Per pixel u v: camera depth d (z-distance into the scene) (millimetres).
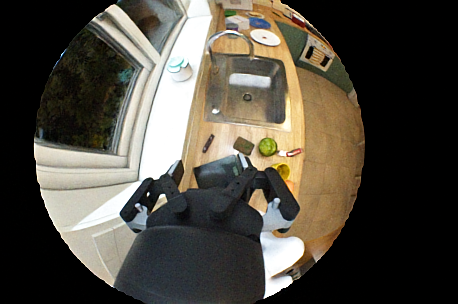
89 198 211
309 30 473
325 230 857
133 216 81
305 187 1168
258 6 692
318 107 1208
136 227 79
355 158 797
